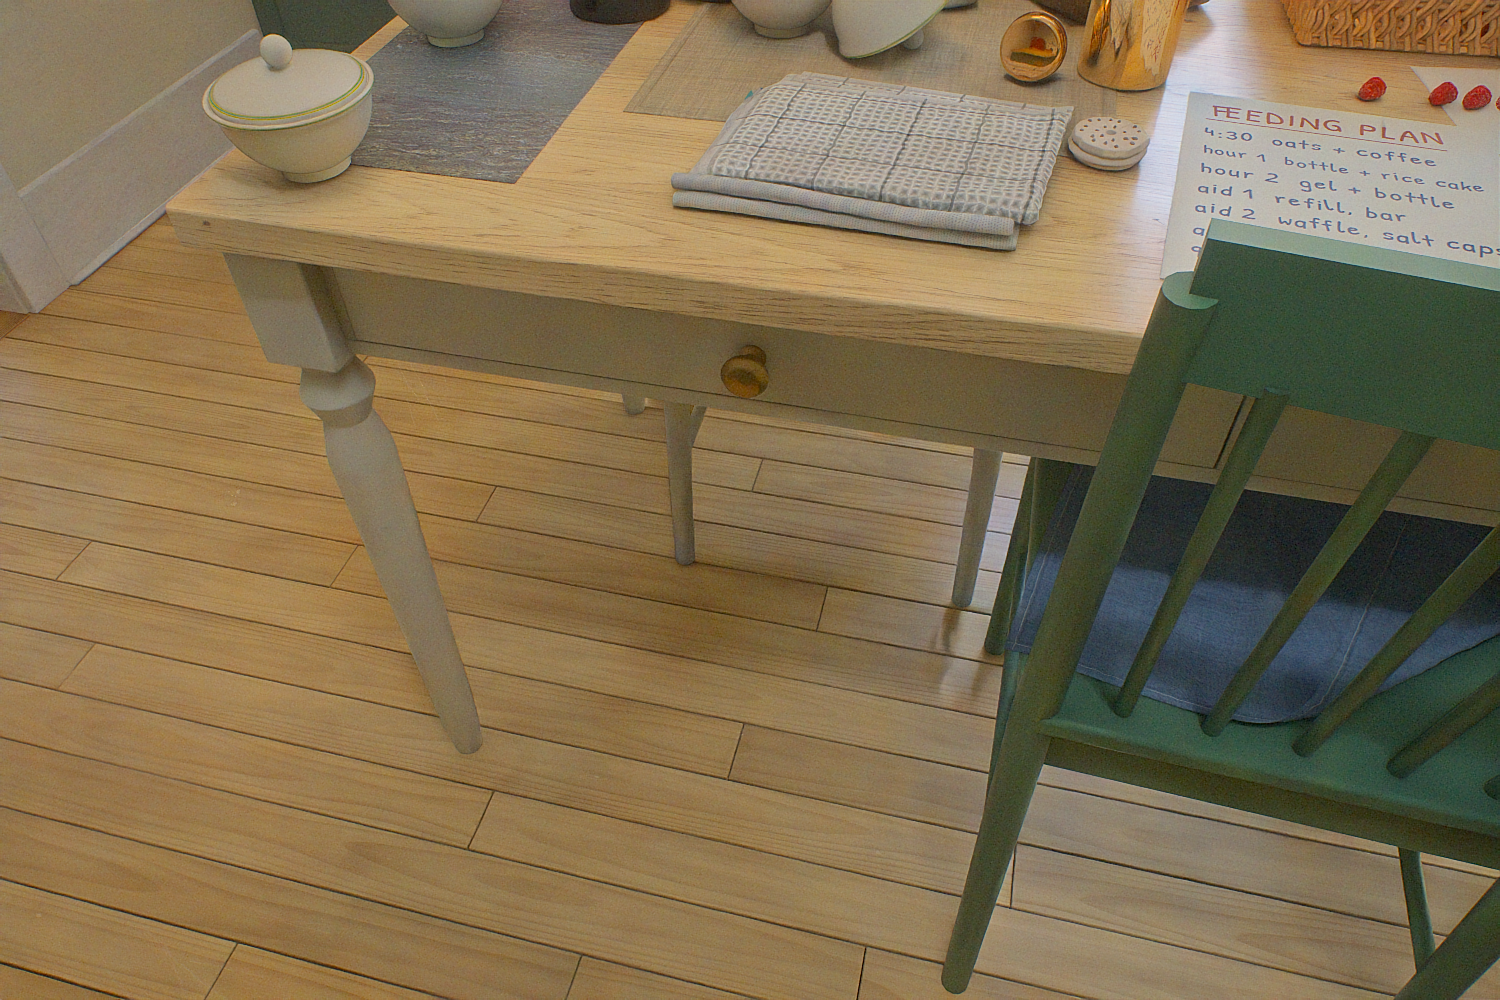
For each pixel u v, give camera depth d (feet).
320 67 2.380
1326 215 2.320
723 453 5.441
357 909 3.779
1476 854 2.508
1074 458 2.448
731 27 3.101
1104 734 2.535
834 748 4.215
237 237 2.425
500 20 3.161
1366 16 2.865
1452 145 2.535
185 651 4.597
